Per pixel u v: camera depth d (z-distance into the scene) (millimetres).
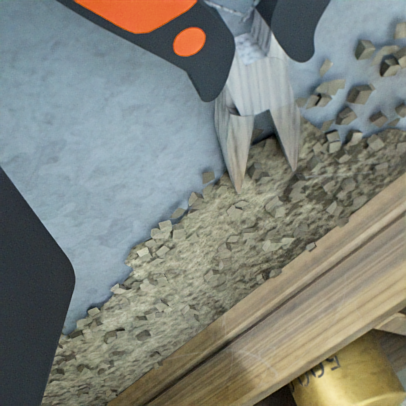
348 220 211
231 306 243
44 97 131
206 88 131
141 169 161
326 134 168
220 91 133
